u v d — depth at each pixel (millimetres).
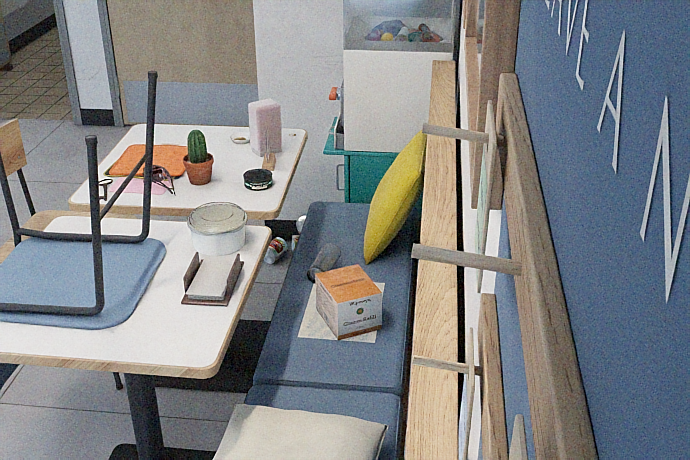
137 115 4771
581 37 312
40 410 2661
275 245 3430
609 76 260
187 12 4442
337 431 1757
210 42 4508
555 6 391
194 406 2675
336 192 3483
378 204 2537
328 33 3157
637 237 216
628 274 223
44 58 5999
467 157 1669
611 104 253
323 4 3105
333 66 3218
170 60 4586
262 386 2050
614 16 257
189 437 2549
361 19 3006
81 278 1948
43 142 4615
